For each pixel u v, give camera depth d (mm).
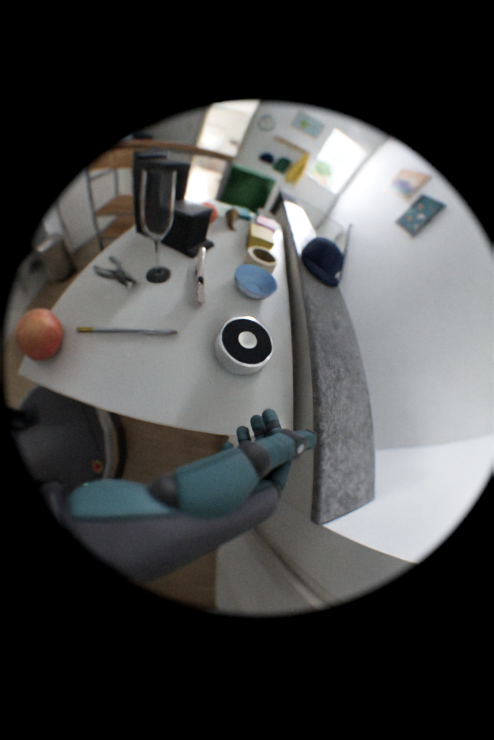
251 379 290
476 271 414
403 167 707
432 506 119
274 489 75
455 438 475
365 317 1358
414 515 120
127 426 679
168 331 253
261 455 74
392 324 1071
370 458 254
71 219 589
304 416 303
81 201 572
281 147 1285
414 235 830
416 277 864
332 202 2030
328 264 436
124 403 188
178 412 219
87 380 171
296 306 442
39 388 345
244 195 1103
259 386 291
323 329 342
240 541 341
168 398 220
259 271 387
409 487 222
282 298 423
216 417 239
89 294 212
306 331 368
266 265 393
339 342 349
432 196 557
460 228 438
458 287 553
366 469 239
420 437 683
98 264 239
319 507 181
